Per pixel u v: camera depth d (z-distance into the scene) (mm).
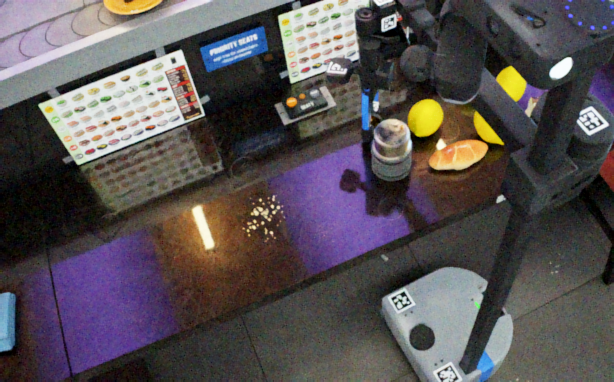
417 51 790
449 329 1736
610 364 1815
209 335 1911
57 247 1276
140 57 1264
